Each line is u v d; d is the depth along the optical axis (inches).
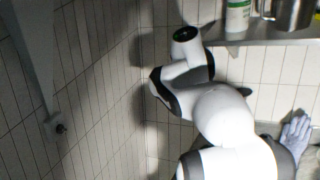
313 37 38.96
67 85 48.52
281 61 50.95
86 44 50.08
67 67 47.57
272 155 23.86
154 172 81.90
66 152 52.26
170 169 78.07
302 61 49.26
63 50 45.97
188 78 35.30
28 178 46.06
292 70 50.75
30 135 44.36
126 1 56.74
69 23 45.71
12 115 40.80
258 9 48.84
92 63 52.60
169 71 35.94
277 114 55.92
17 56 39.27
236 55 54.33
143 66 66.33
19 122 42.11
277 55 50.81
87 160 58.14
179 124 69.16
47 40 40.06
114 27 55.48
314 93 50.74
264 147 24.24
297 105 53.20
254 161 23.95
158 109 70.19
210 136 25.92
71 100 50.18
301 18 40.55
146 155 80.18
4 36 37.02
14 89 40.09
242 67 54.96
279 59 50.96
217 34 47.41
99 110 57.68
